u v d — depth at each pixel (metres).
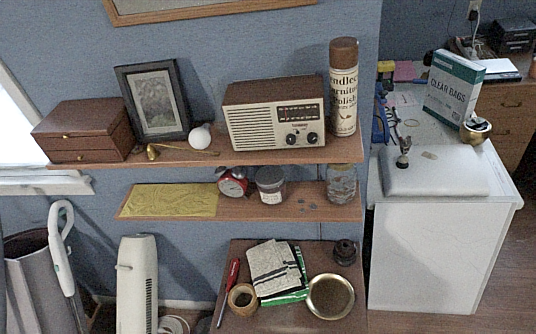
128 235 1.461
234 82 0.842
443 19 2.298
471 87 1.495
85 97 1.026
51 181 1.278
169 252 1.600
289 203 1.076
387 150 1.566
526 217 2.100
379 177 1.528
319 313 1.145
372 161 1.608
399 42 2.440
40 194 1.381
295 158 0.836
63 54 0.933
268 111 0.784
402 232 1.478
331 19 0.781
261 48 0.850
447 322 1.735
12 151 1.260
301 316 1.152
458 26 2.317
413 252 1.540
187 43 0.865
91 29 0.872
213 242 1.493
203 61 0.895
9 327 1.387
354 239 1.349
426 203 1.368
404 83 2.046
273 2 0.750
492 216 1.358
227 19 0.811
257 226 1.370
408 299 1.742
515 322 1.688
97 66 0.946
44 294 1.386
